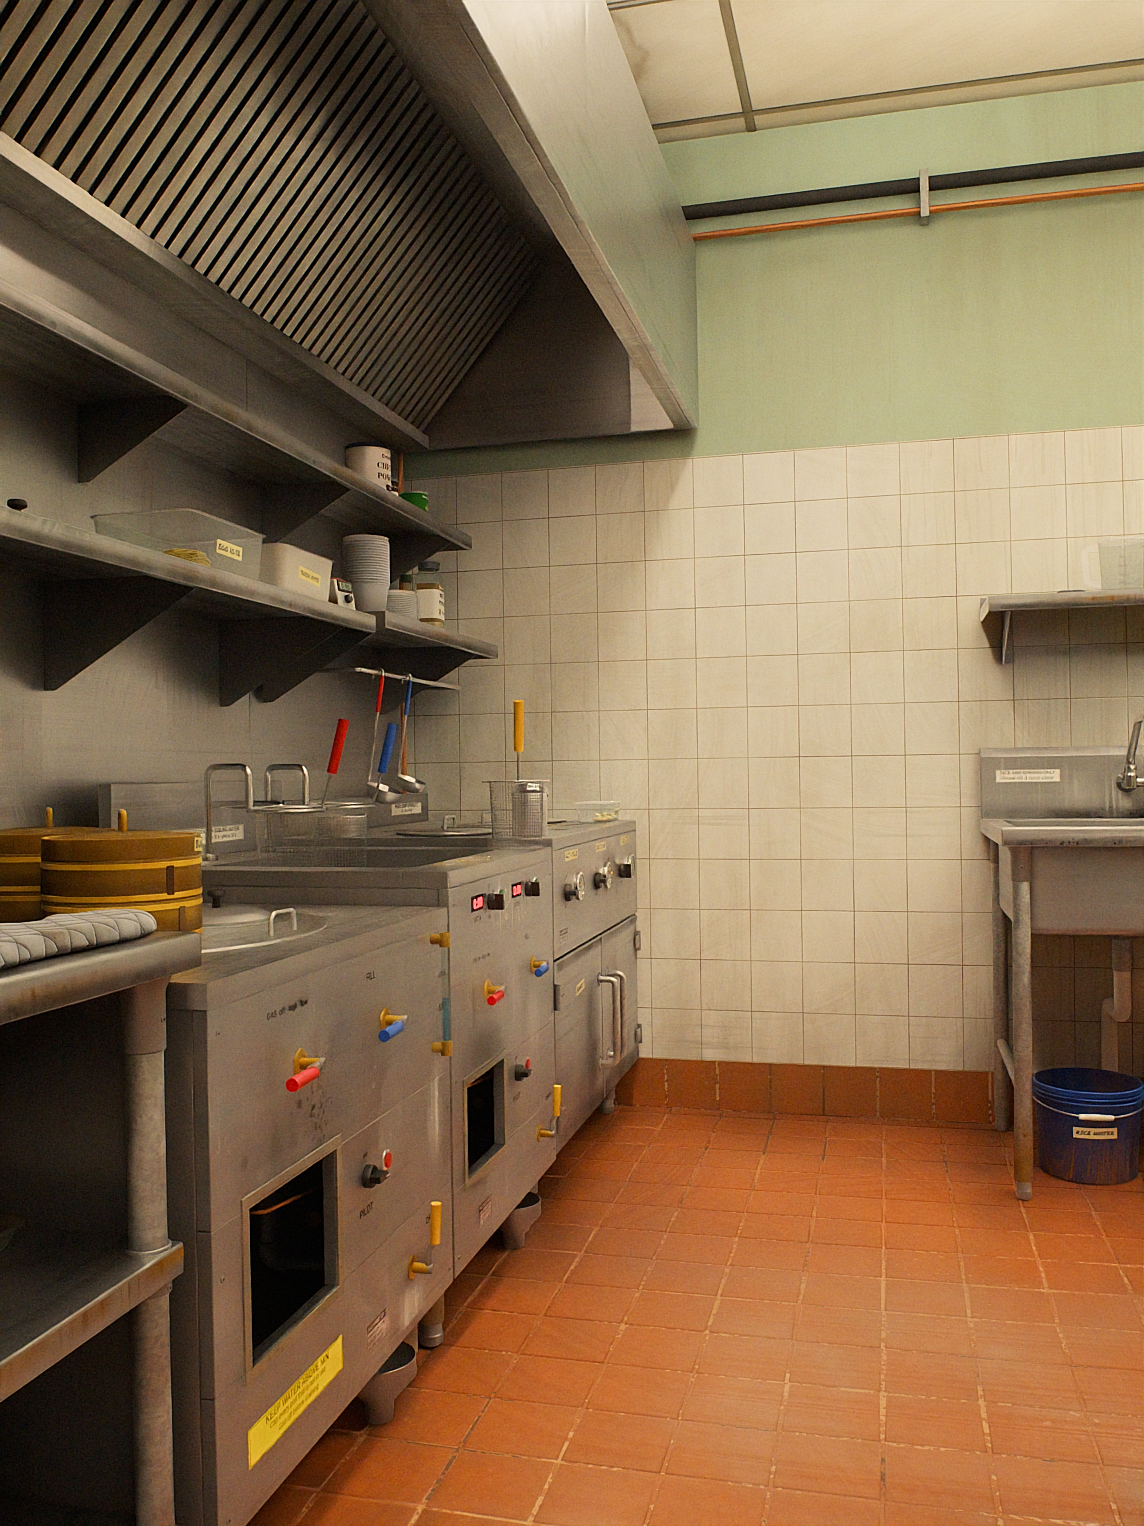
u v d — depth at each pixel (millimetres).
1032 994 3478
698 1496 1720
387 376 3494
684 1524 1654
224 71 2292
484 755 3891
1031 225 3482
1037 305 3478
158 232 2437
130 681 2524
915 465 3563
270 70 2379
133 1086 1303
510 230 3480
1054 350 3467
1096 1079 3191
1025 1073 2874
